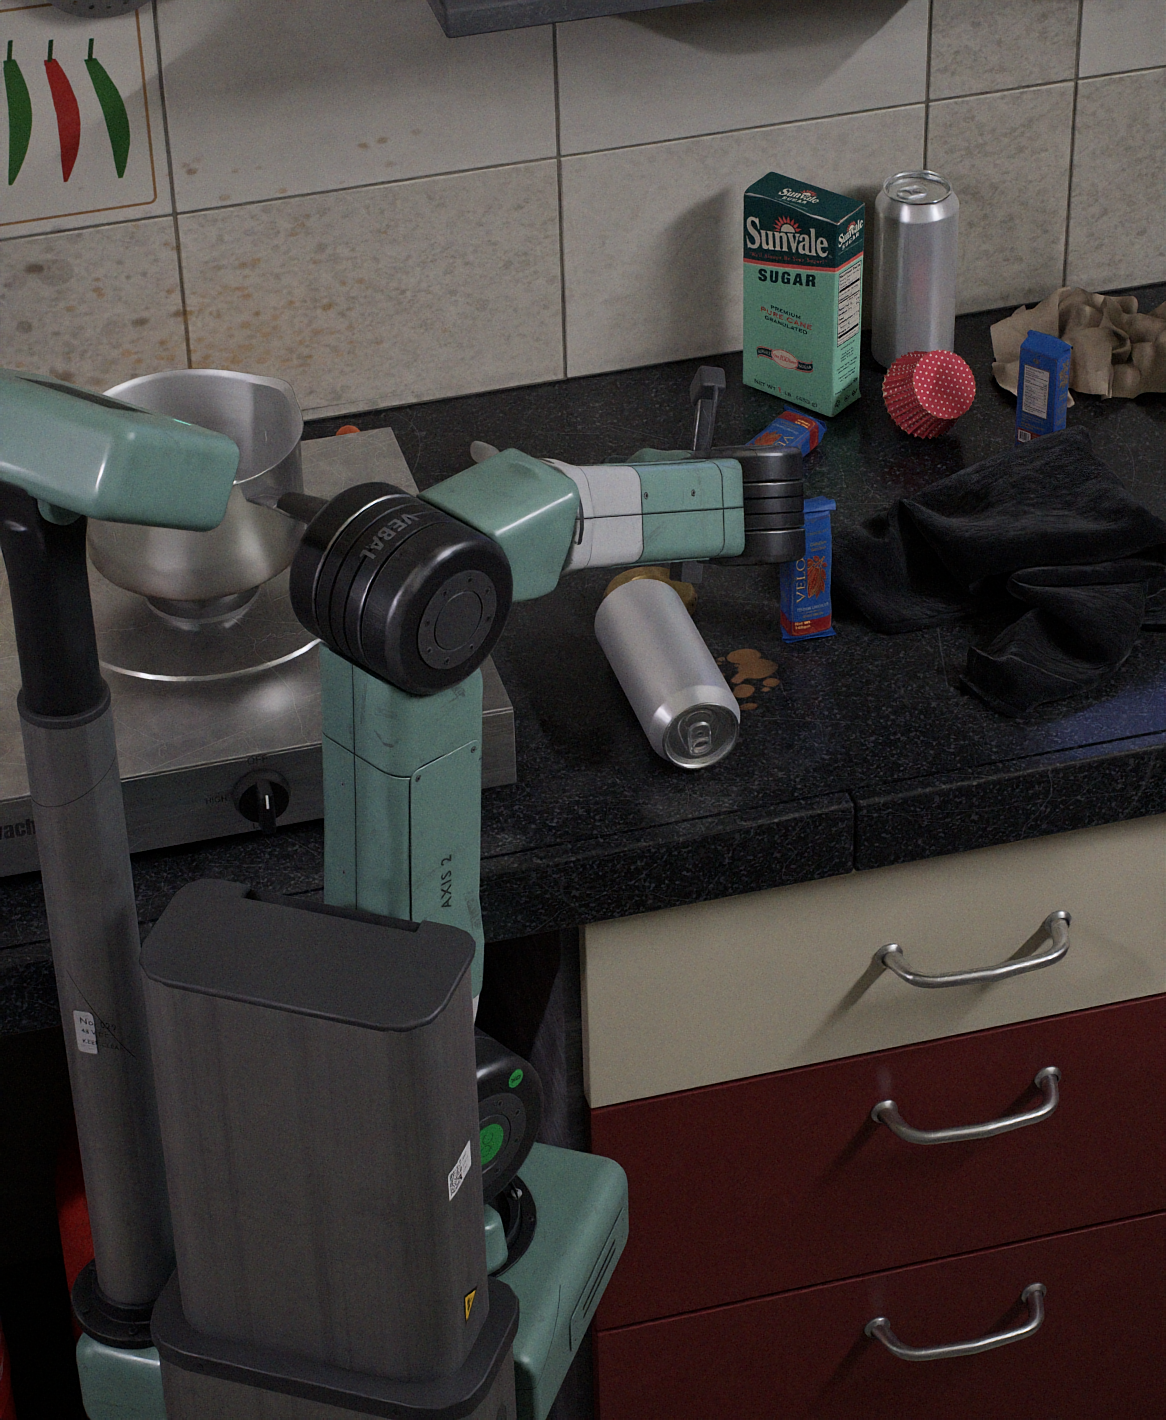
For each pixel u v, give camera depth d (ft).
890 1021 8.886
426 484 9.483
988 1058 9.044
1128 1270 9.616
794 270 9.514
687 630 8.590
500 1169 7.806
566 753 8.558
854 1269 9.340
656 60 9.402
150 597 8.364
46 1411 10.679
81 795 6.993
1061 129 9.840
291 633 8.481
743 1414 9.536
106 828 7.066
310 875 8.220
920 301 9.692
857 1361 9.537
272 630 8.493
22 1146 10.909
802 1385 9.533
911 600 8.988
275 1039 6.910
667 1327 9.279
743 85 9.510
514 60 9.297
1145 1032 9.137
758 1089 8.897
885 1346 9.424
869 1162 9.138
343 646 7.051
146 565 8.306
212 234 9.348
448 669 7.058
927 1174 9.216
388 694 7.051
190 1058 7.013
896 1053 8.951
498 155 9.438
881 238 9.643
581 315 9.771
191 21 9.006
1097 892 8.827
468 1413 7.335
